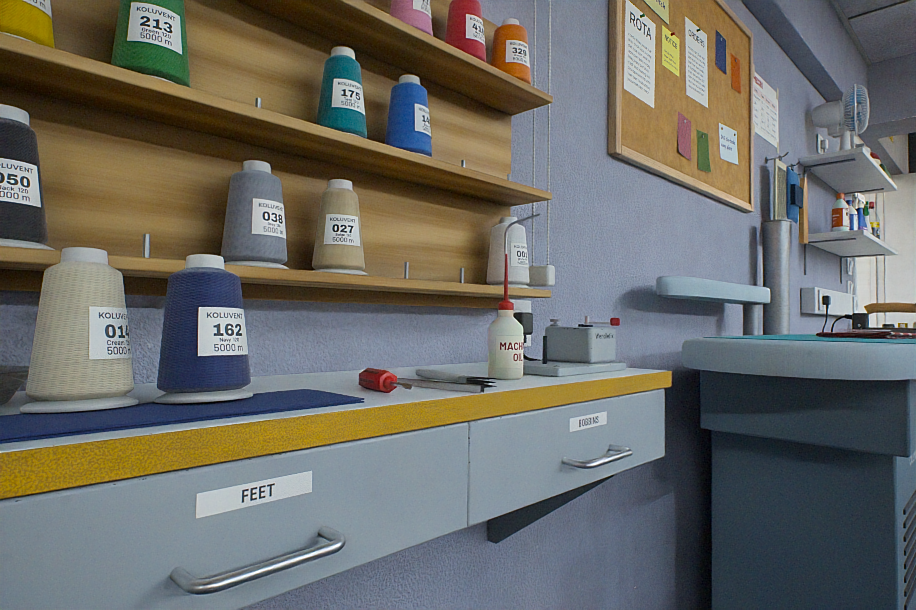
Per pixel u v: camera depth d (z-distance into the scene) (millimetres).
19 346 506
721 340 986
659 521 1394
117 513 315
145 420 350
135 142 563
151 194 573
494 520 933
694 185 1518
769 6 1892
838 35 2525
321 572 406
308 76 702
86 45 534
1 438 297
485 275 930
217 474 355
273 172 667
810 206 2453
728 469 1342
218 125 584
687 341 1062
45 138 511
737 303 1645
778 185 1950
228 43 631
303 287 693
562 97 1118
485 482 532
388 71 792
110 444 311
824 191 2635
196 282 430
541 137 1067
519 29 890
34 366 382
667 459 1430
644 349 1349
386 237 785
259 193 580
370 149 661
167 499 334
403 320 822
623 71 1266
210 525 351
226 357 432
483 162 930
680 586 1474
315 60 709
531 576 1028
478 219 920
